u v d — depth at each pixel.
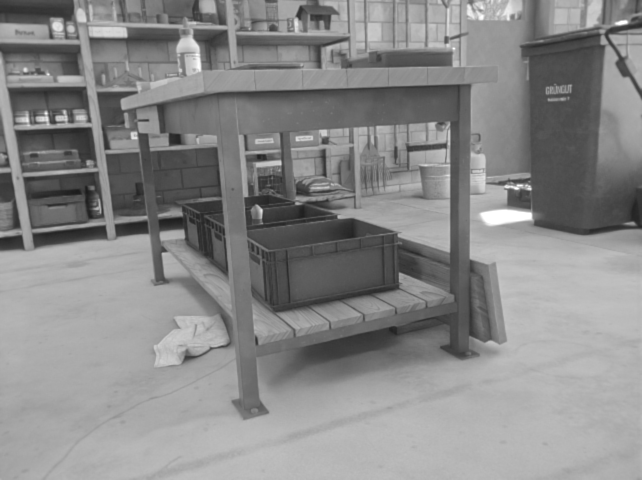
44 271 2.788
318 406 1.371
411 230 3.302
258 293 1.607
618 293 2.066
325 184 4.095
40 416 1.399
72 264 2.899
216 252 1.976
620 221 3.017
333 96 1.314
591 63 2.747
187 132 1.527
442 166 4.282
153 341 1.830
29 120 3.190
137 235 3.558
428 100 1.425
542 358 1.572
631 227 3.097
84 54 3.216
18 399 1.493
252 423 1.311
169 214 3.571
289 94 1.268
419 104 1.416
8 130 3.127
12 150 3.151
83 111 3.281
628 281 2.195
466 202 1.526
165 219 4.079
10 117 3.120
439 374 1.505
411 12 4.618
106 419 1.366
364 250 1.577
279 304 1.496
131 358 1.708
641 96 2.702
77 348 1.807
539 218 3.205
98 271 2.735
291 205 2.177
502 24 5.209
